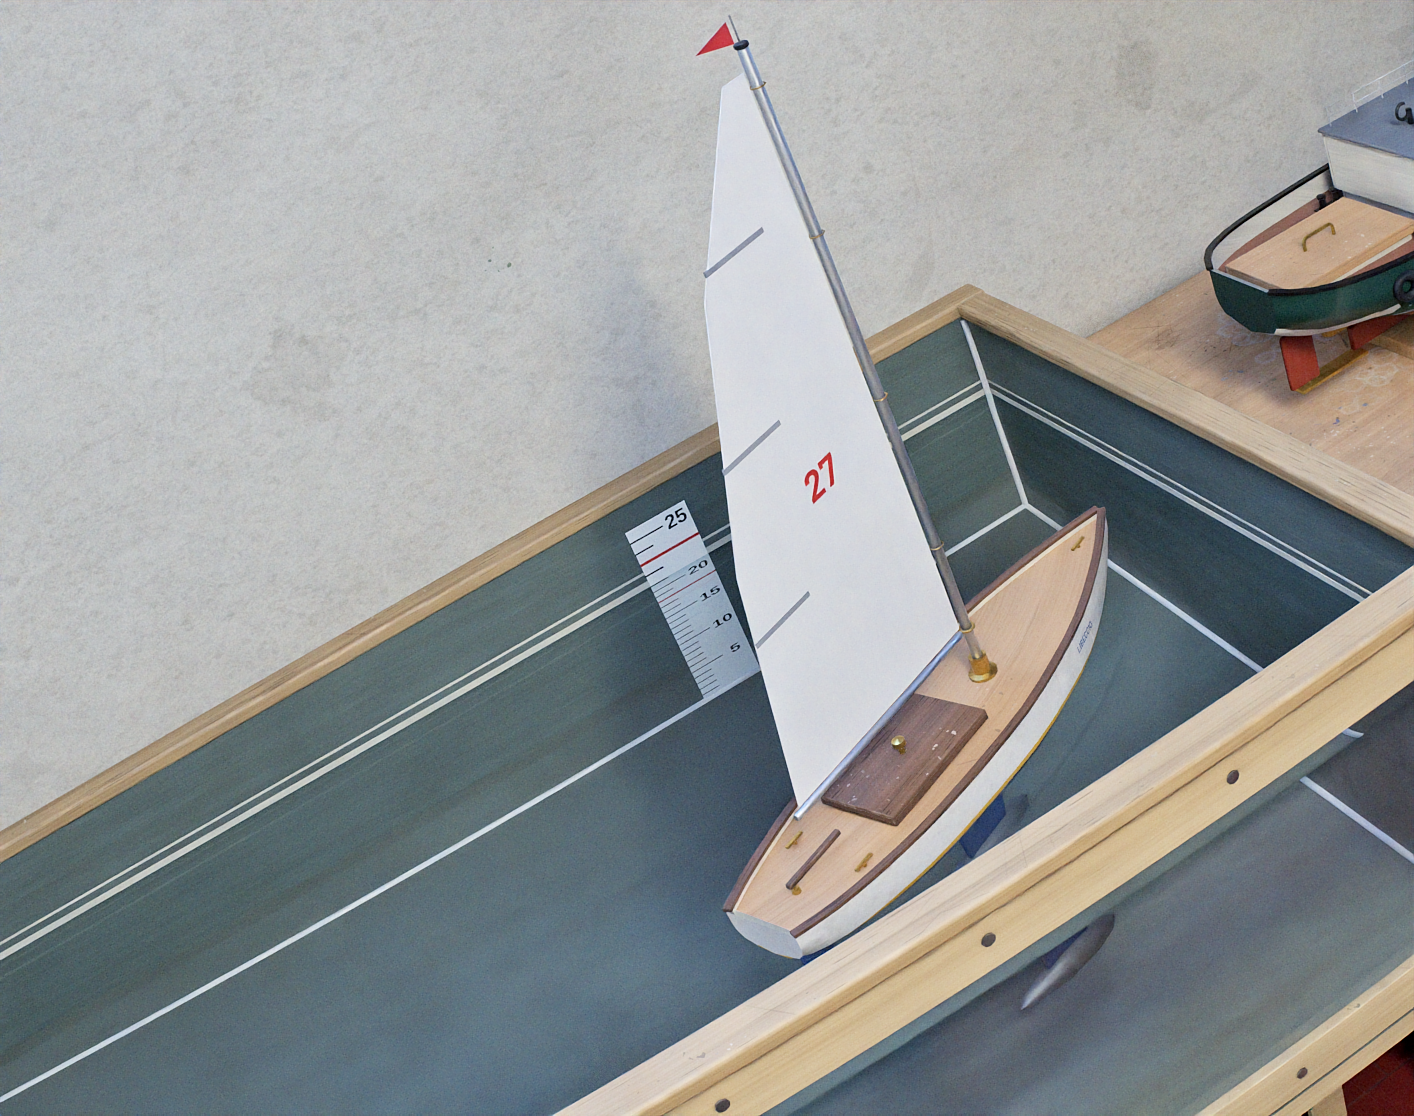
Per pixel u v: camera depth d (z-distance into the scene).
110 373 1.146
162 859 1.226
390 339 1.216
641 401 1.308
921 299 1.368
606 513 1.263
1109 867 0.825
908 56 1.288
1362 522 0.934
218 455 1.197
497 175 1.202
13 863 1.181
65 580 1.184
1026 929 0.819
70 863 1.199
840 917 0.910
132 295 1.133
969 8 1.292
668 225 1.265
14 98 1.054
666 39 1.212
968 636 1.010
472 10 1.152
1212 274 1.171
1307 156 1.465
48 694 1.208
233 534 1.222
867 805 0.957
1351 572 0.973
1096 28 1.340
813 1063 0.797
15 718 1.204
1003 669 1.023
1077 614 1.024
